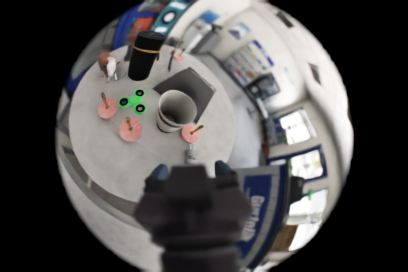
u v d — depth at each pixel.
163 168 0.122
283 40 0.932
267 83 2.555
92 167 0.072
